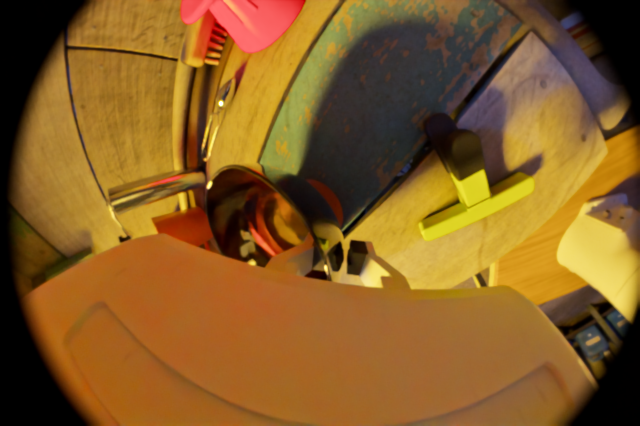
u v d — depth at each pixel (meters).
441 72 0.069
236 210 0.133
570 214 0.091
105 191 0.139
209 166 0.232
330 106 0.114
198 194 0.301
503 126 0.063
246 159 0.181
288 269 0.057
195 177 0.229
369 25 0.070
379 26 0.068
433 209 0.113
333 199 0.140
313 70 0.105
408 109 0.092
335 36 0.084
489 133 0.071
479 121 0.071
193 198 0.329
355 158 0.125
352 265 0.081
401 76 0.083
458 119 0.081
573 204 0.084
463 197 0.086
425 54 0.067
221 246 0.125
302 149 0.142
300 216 0.059
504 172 0.074
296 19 0.084
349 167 0.131
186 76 0.150
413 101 0.088
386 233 0.141
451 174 0.090
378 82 0.091
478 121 0.072
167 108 0.182
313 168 0.146
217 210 0.115
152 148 0.204
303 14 0.080
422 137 0.096
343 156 0.129
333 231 0.076
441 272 0.129
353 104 0.107
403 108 0.093
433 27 0.054
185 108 0.192
